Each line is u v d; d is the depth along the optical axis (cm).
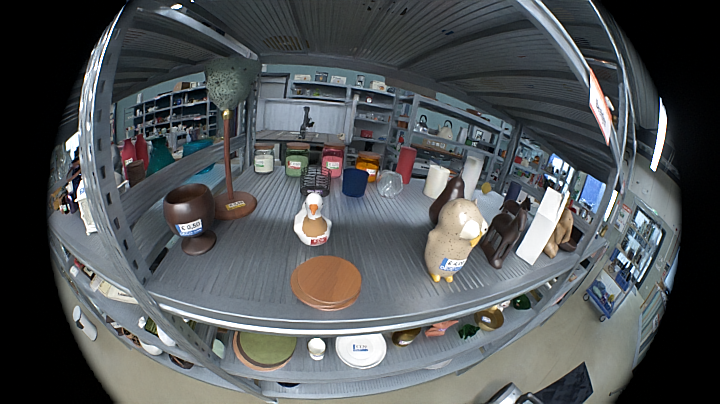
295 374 34.1
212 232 27.1
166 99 271.0
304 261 27.6
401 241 36.7
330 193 51.4
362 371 38.2
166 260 19.3
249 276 22.6
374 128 444.7
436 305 23.6
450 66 41.2
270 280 23.0
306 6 19.9
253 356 34.0
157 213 27.5
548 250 38.1
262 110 313.1
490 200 73.8
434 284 27.3
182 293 16.2
